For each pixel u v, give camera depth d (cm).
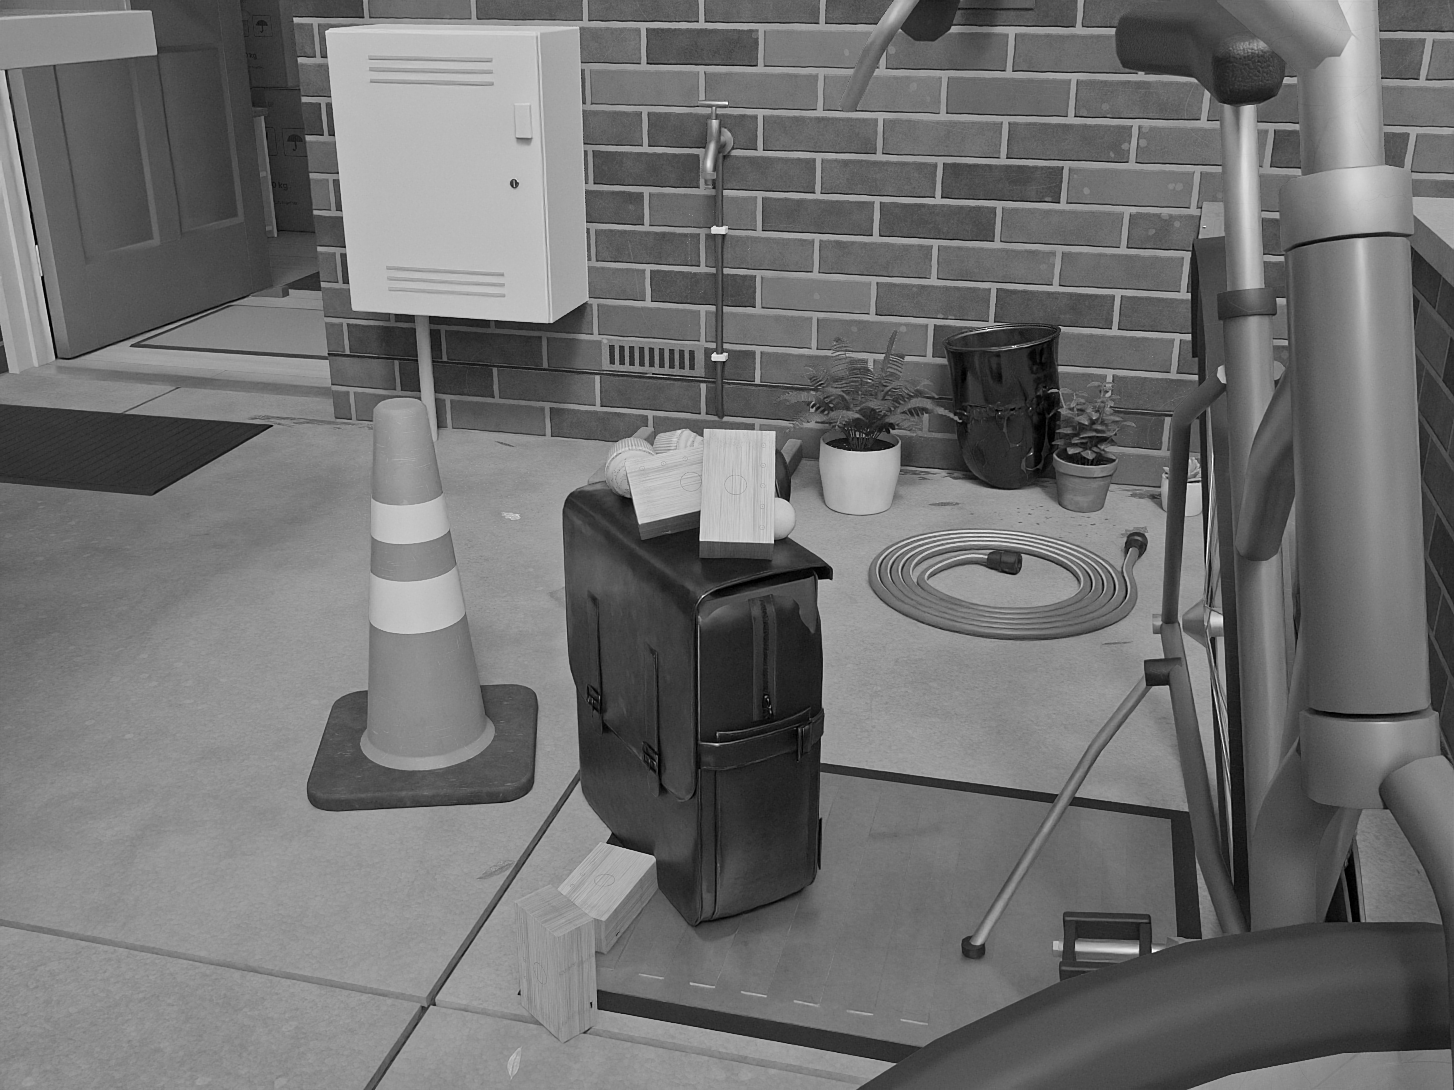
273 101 512.3
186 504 264.7
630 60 268.7
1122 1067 42.6
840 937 147.4
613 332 289.2
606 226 281.5
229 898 153.7
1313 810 49.2
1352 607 45.4
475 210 263.7
